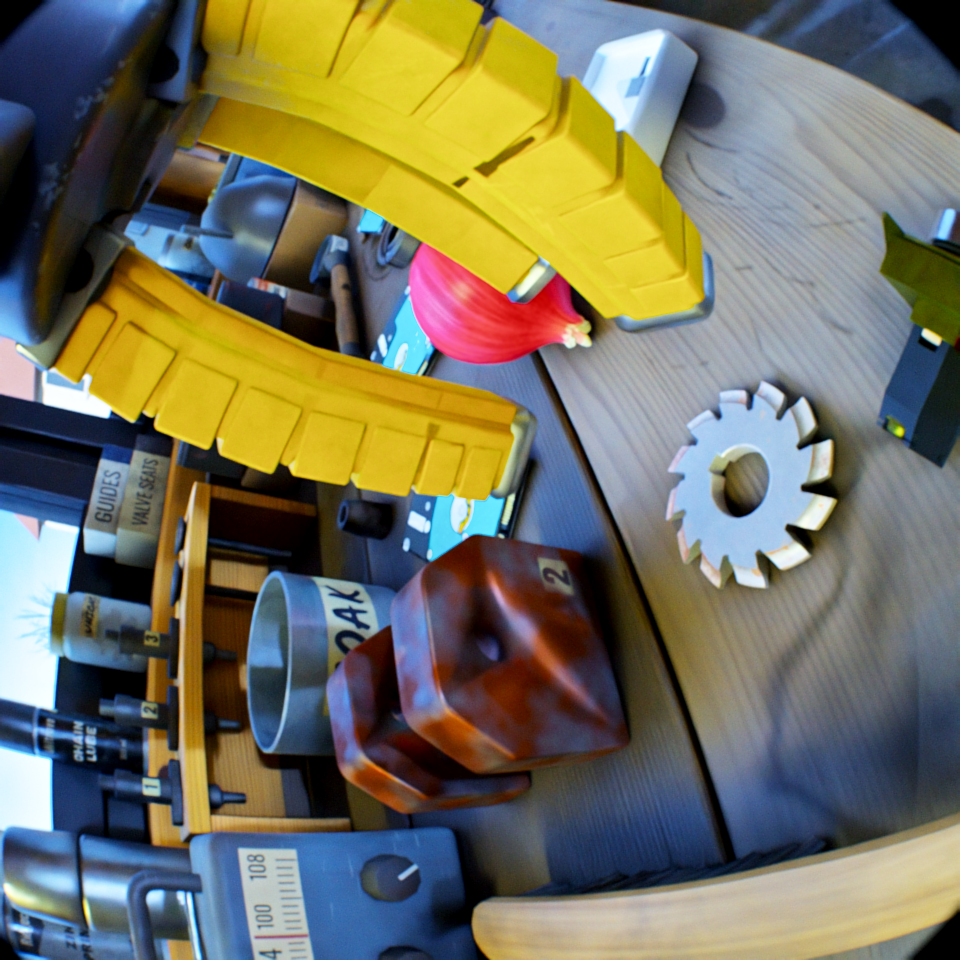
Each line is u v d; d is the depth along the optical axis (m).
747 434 0.164
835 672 0.130
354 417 0.112
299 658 0.284
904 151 0.120
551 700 0.180
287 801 0.426
